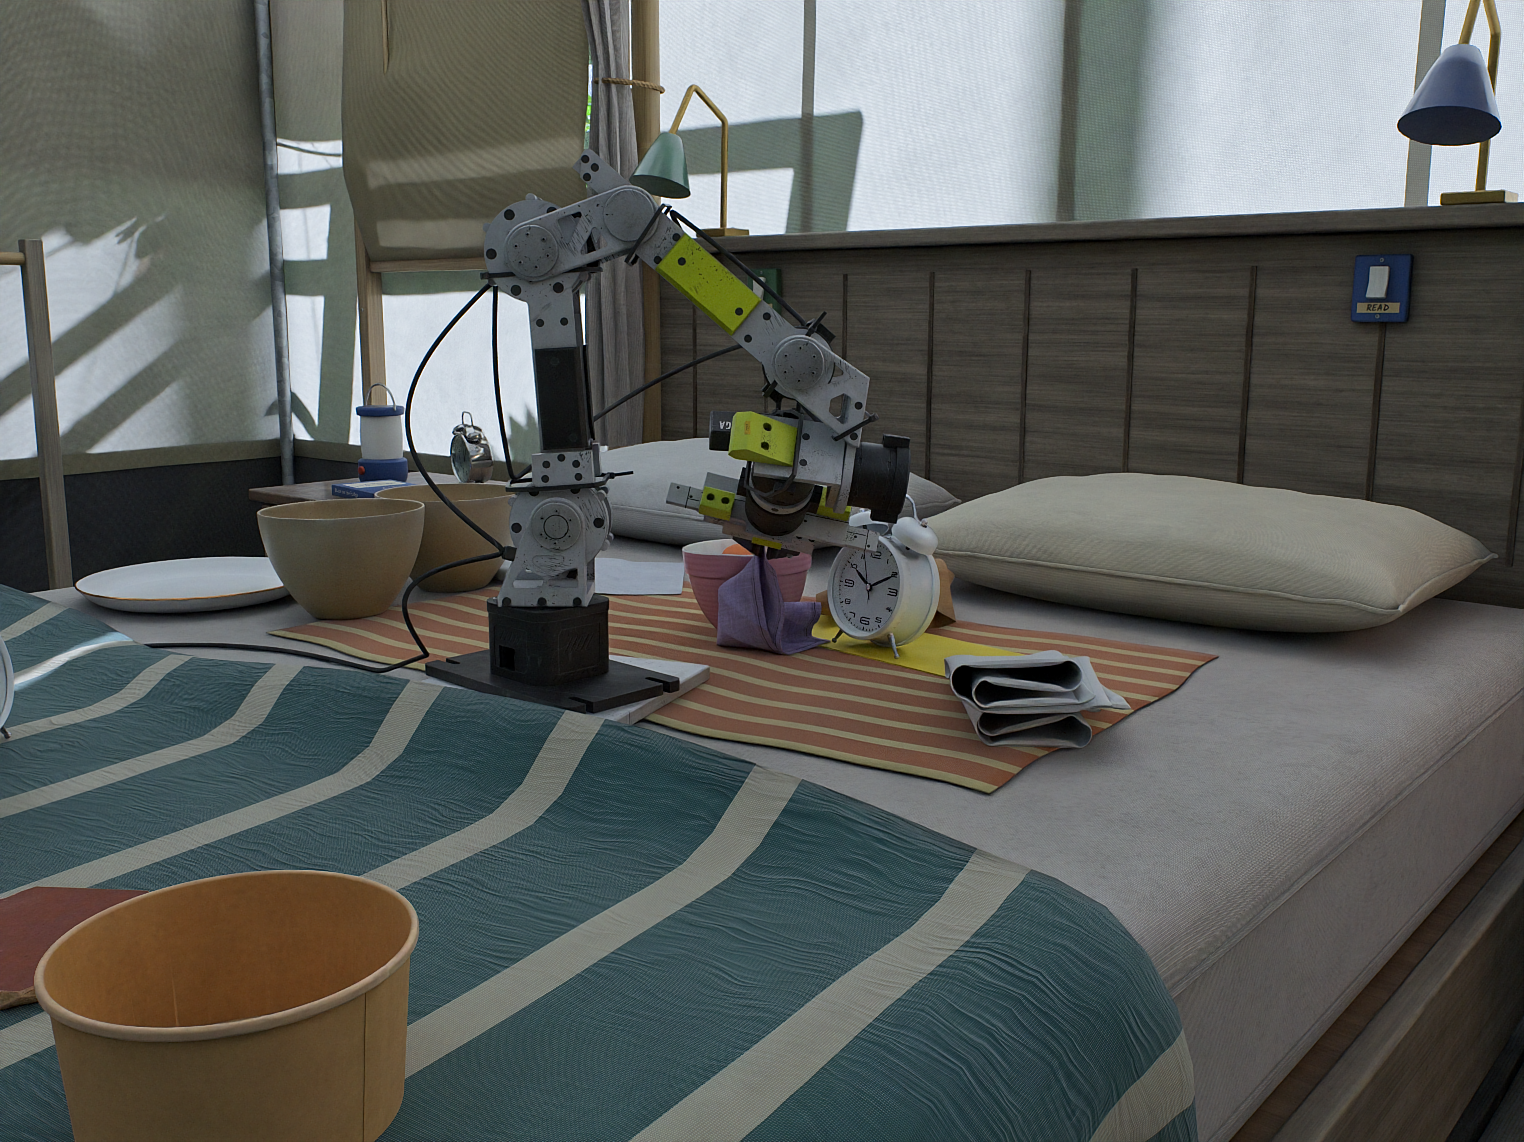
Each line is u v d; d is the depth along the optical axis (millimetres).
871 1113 604
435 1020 671
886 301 2204
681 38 2538
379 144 2998
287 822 930
